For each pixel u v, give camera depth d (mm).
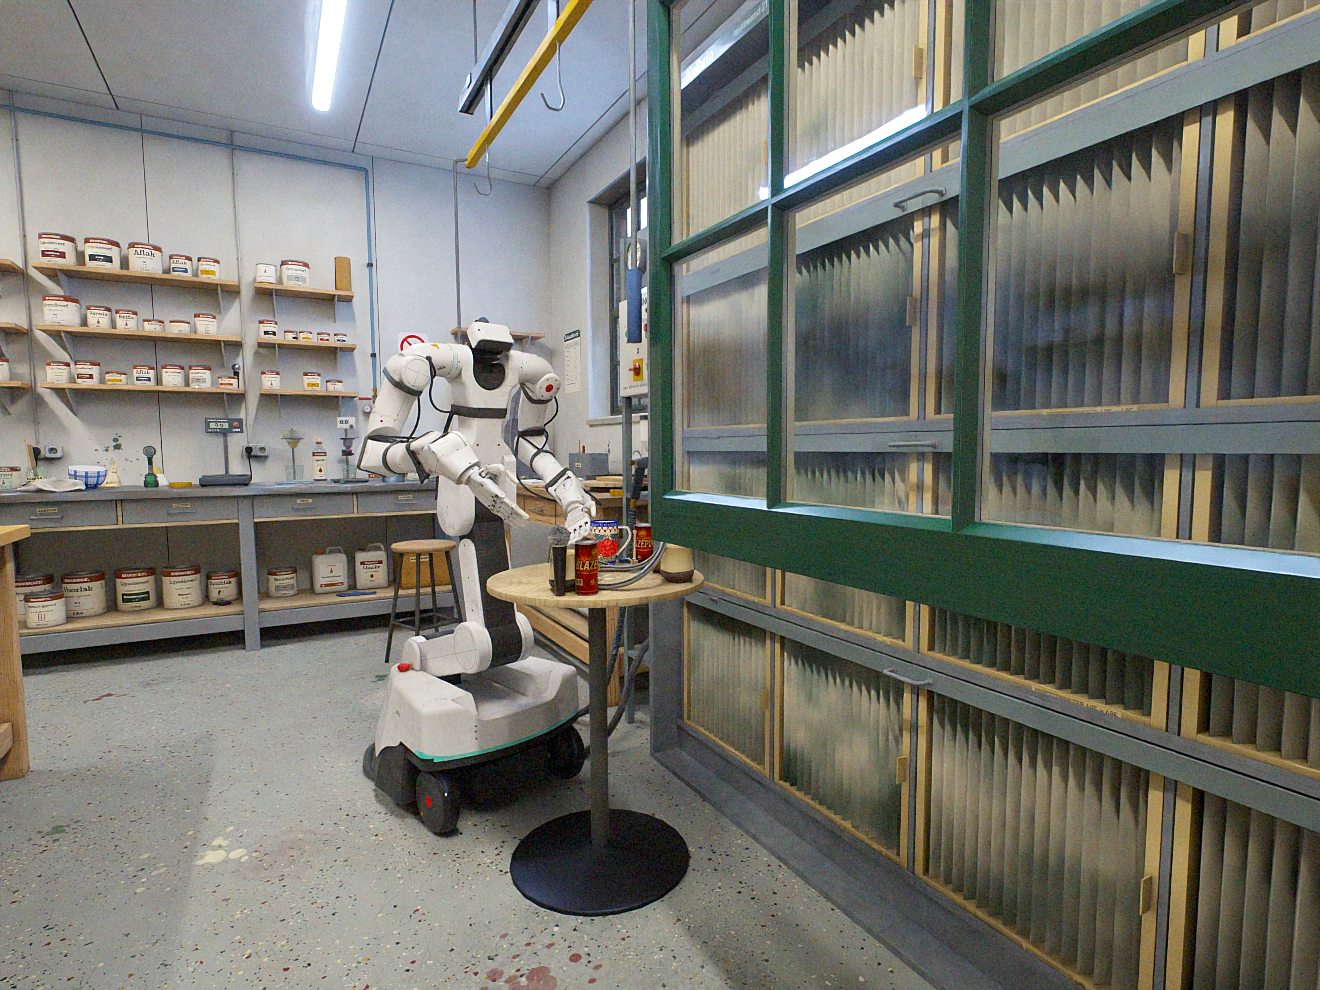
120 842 1981
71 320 3753
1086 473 1237
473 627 2097
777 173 970
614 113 3991
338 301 4538
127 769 2433
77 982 1461
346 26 3156
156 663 3636
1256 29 998
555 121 4087
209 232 4178
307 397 4489
